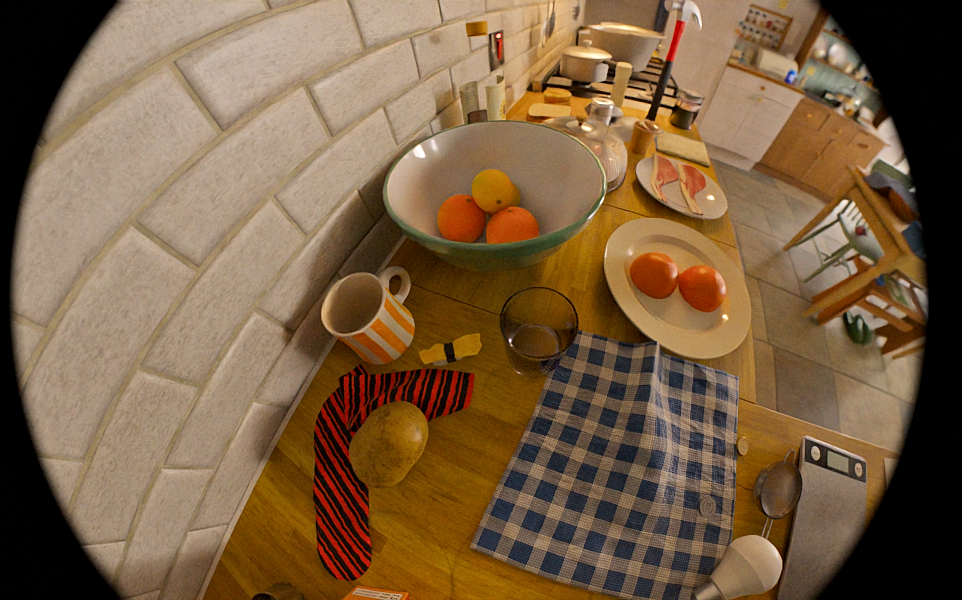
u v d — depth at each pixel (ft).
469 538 0.698
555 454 0.801
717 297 0.890
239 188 0.573
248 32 0.399
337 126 0.790
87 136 0.209
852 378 2.517
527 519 0.705
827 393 2.581
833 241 4.104
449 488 0.792
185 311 0.519
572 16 3.475
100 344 0.321
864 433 1.979
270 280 0.770
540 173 1.258
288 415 0.973
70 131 0.180
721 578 0.415
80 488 0.246
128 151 0.294
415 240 0.847
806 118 3.774
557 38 3.006
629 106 2.223
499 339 1.060
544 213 1.255
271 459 0.881
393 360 1.027
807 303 3.492
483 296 1.175
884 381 2.191
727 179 5.691
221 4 0.307
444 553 0.677
